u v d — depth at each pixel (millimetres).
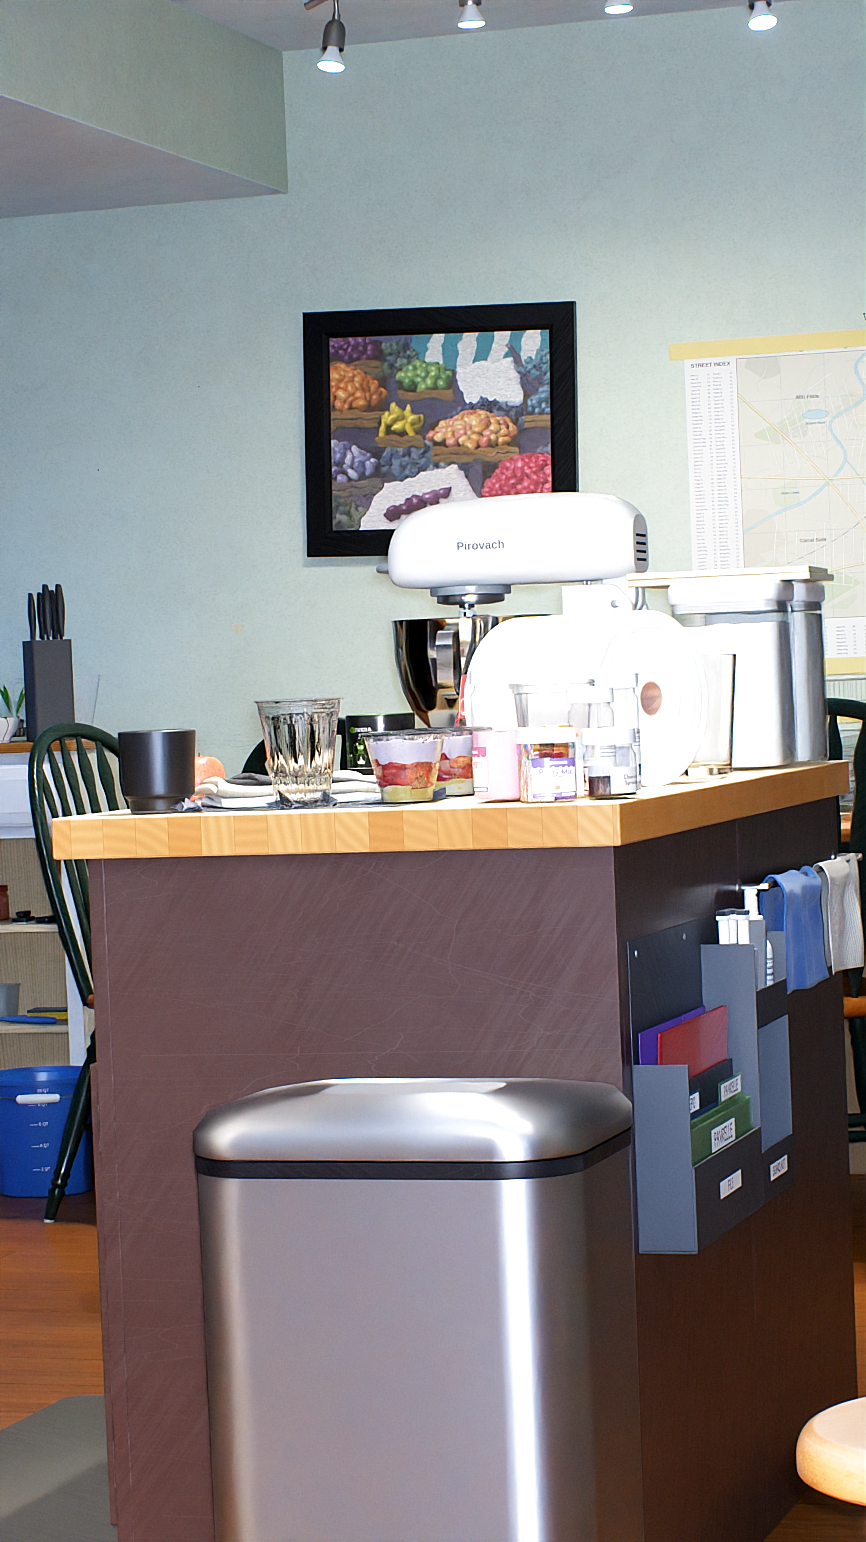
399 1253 3336
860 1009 6212
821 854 4648
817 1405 4521
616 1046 3638
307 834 3708
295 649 7697
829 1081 4654
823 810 4670
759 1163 3951
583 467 7478
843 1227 4715
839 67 7273
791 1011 4439
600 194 7442
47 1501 4480
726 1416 4037
